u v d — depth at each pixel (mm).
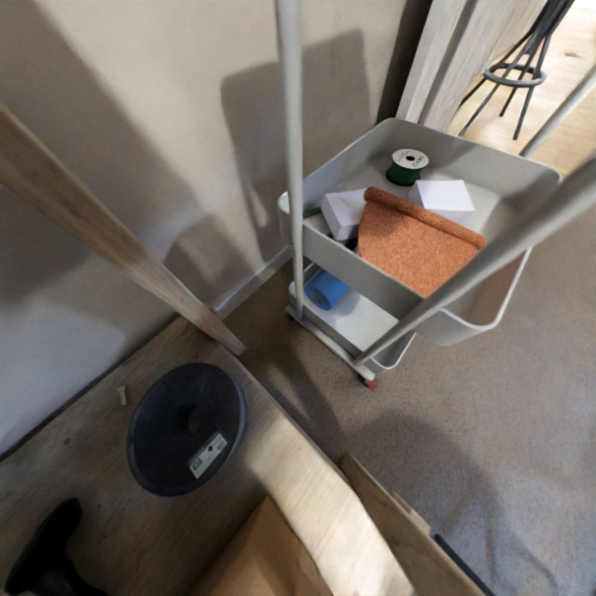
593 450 537
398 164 442
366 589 309
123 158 299
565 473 517
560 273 799
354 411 593
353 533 338
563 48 2065
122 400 434
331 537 336
